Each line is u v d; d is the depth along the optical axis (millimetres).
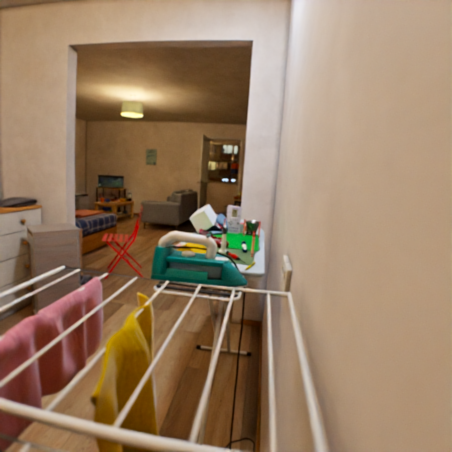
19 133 2344
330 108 470
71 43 2149
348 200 338
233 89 4317
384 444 184
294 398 543
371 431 206
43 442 1137
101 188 7964
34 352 422
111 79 4077
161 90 4578
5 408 258
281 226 1337
